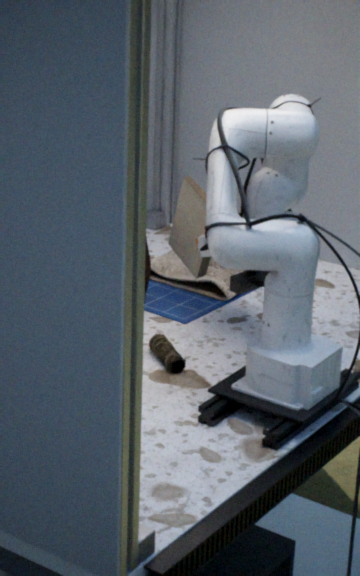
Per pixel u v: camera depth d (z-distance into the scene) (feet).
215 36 8.722
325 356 6.396
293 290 6.271
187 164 9.197
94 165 4.503
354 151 8.358
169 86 8.918
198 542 5.433
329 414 6.582
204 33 8.767
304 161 6.856
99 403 4.854
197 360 7.150
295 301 6.296
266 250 6.192
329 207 8.602
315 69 8.343
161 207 9.331
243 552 8.059
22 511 5.320
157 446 6.195
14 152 4.714
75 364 4.866
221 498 5.760
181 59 8.947
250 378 6.507
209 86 8.877
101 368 4.790
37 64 4.516
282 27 8.392
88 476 5.015
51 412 5.028
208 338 7.443
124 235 4.535
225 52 8.714
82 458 5.004
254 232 6.201
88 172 4.529
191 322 7.659
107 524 5.035
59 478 5.120
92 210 4.573
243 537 8.222
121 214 4.498
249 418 6.508
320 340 6.583
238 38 8.618
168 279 8.239
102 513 5.033
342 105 8.306
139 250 4.641
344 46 8.168
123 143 4.394
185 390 6.786
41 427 5.090
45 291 4.841
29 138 4.648
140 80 4.394
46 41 4.458
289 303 6.299
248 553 8.051
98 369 4.801
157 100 9.017
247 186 6.898
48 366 4.958
